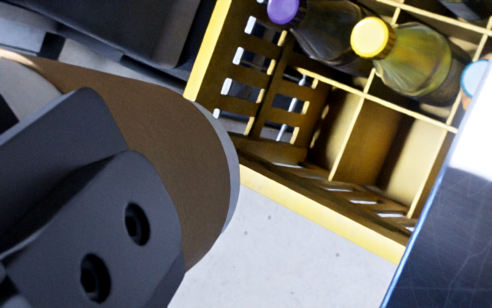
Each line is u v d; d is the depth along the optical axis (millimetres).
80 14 919
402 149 827
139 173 93
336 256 1168
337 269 1165
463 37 763
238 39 691
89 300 76
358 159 777
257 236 1250
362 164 790
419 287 219
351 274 1152
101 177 85
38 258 71
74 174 90
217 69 683
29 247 70
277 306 1219
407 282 221
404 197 821
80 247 77
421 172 813
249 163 666
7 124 98
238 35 688
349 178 778
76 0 925
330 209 593
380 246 566
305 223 1202
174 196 138
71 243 76
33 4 970
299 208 607
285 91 802
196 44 881
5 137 86
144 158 95
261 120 781
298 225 1209
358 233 577
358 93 734
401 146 828
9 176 81
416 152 818
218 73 687
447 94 705
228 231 1283
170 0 841
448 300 214
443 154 701
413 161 819
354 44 603
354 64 740
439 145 687
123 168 89
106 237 82
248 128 780
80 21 918
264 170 659
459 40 800
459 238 213
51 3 950
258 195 1255
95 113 100
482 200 210
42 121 89
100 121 101
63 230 76
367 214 662
